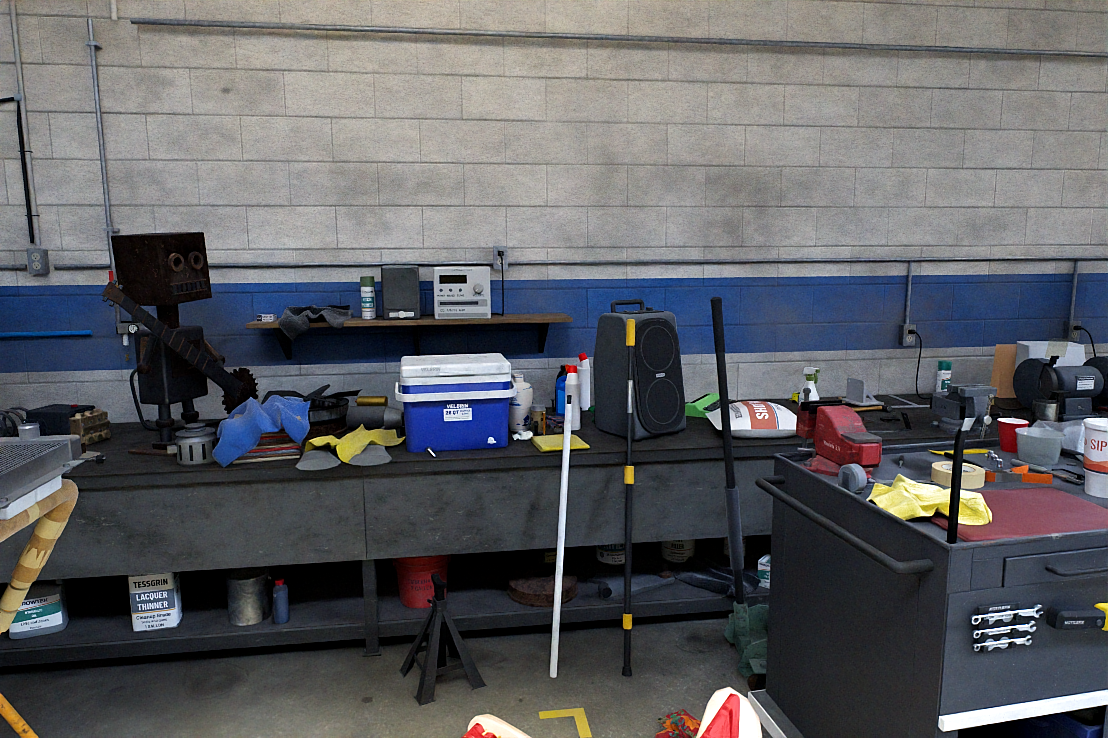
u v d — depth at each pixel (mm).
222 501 2747
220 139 3365
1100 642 1550
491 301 3647
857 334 3951
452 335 3644
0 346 3360
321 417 3123
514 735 1885
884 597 1639
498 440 2954
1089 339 4156
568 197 3627
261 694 2692
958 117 3853
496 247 3569
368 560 2895
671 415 3111
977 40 3807
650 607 3102
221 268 3446
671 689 2706
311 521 2805
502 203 3586
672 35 3584
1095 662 1555
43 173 3282
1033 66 3871
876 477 1953
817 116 3745
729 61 3642
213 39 3301
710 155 3697
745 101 3682
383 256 3543
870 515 1677
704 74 3634
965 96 3842
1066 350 3623
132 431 3287
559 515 2836
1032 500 1736
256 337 3514
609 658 2916
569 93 3555
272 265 3455
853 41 3715
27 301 3349
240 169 3396
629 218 3685
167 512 2724
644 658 2914
